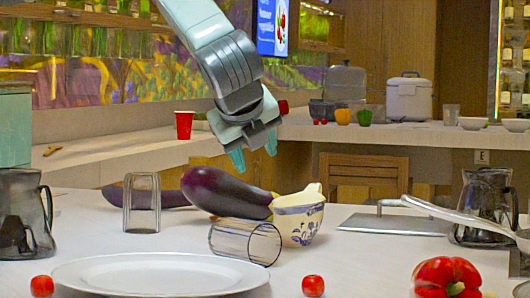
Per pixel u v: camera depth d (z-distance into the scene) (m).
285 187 5.679
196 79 5.377
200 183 1.873
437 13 8.818
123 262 1.418
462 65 9.252
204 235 1.770
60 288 1.321
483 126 5.221
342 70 8.916
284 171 5.636
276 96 7.142
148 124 4.698
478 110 9.245
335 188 5.638
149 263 1.430
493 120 8.490
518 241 1.551
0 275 1.390
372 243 1.731
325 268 1.503
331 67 8.937
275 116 1.492
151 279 1.352
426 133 5.176
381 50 8.835
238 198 1.895
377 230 1.834
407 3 8.740
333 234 1.816
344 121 5.383
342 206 2.193
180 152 3.838
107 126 4.230
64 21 3.447
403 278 1.443
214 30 1.402
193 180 1.875
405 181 5.251
